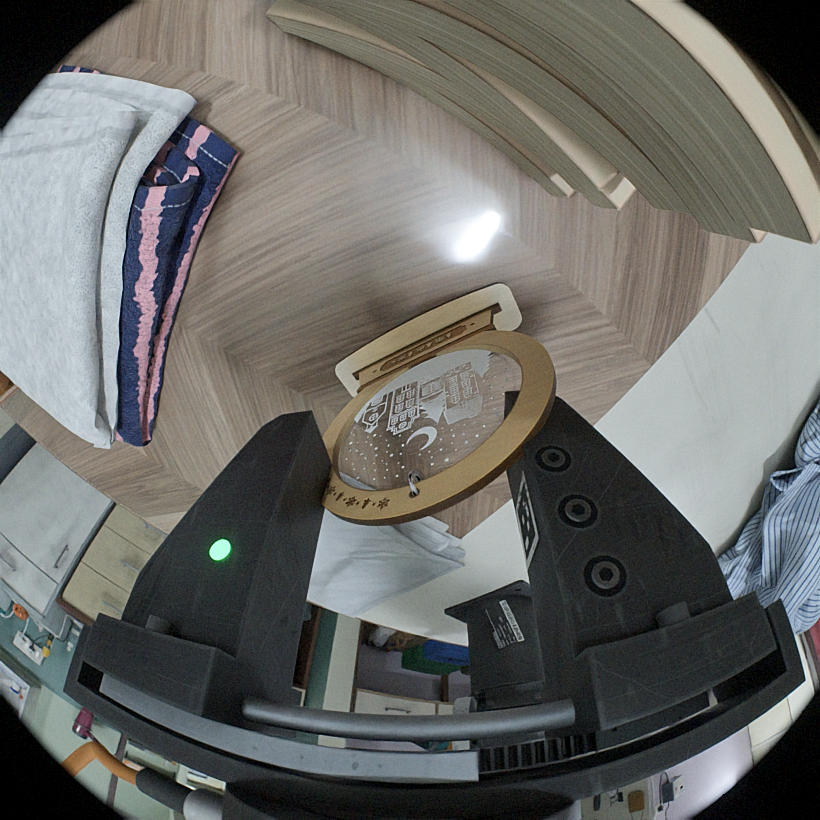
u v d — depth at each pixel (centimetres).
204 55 8.5
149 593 5.8
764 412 17.7
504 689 22.6
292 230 13.9
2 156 5.3
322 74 9.9
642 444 19.8
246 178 12.5
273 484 8.2
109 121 6.3
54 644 81.5
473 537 25.1
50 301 10.4
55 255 9.2
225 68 9.2
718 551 27.9
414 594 30.5
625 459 7.2
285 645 6.6
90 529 106.0
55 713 56.3
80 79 5.8
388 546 24.5
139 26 6.2
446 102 9.7
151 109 8.0
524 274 14.7
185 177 10.4
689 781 100.2
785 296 12.9
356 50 7.7
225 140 11.4
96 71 6.6
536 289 15.0
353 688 120.1
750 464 20.6
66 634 88.4
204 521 7.4
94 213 8.3
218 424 20.2
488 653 25.5
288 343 17.1
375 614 33.6
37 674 63.2
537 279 14.7
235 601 5.7
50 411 13.5
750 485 22.0
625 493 6.5
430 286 15.3
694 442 19.5
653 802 83.3
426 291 15.4
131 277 11.4
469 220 13.5
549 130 6.7
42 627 76.6
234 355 17.5
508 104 6.6
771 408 17.5
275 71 9.6
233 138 11.3
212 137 10.1
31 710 45.0
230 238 14.1
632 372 16.9
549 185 11.4
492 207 13.1
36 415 21.2
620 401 18.1
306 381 18.3
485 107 8.3
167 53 7.9
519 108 6.4
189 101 8.4
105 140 6.7
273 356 17.5
